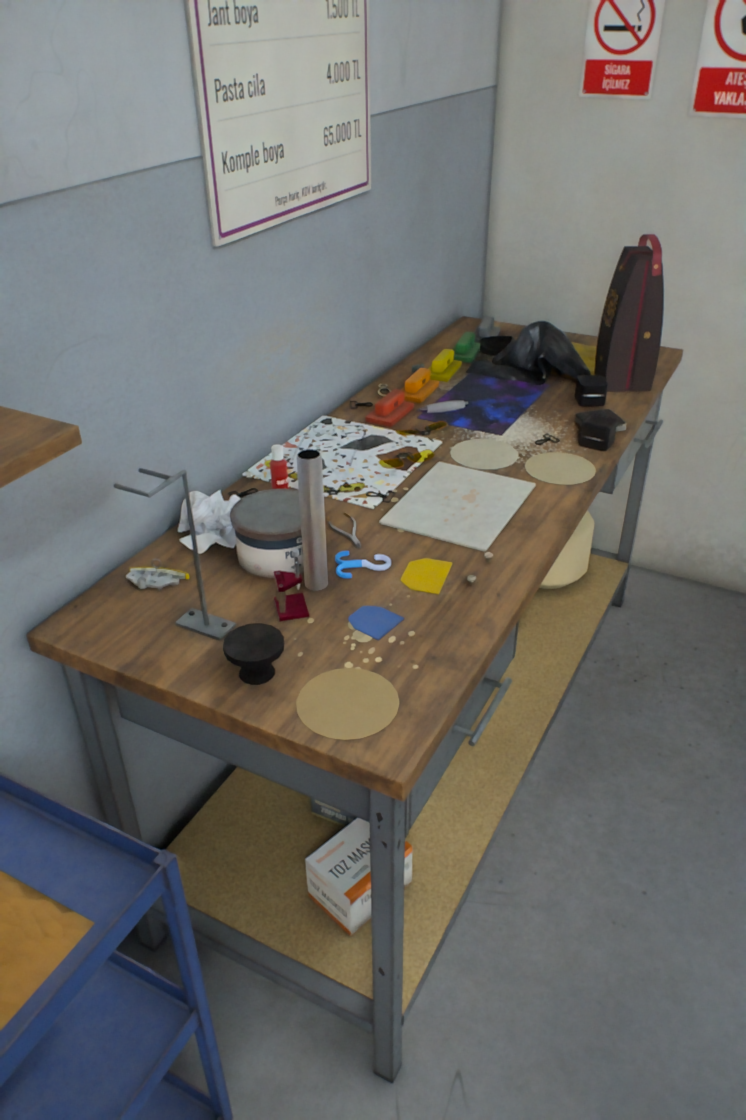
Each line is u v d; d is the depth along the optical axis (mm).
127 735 1704
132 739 1722
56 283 1264
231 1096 1613
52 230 1234
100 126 1262
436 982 1794
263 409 1840
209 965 1831
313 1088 1624
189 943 1183
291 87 1628
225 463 1765
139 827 1825
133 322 1426
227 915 1730
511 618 1400
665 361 2344
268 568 1483
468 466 1838
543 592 2643
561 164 2519
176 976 1811
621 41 2291
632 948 1853
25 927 1052
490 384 2213
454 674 1283
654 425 2503
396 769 1128
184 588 1475
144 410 1505
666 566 3018
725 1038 1693
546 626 2503
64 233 1254
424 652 1326
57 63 1171
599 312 2683
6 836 1166
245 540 1471
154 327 1474
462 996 1769
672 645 2704
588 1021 1723
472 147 2456
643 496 2926
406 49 1988
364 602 1436
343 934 1693
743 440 2671
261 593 1460
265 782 2020
